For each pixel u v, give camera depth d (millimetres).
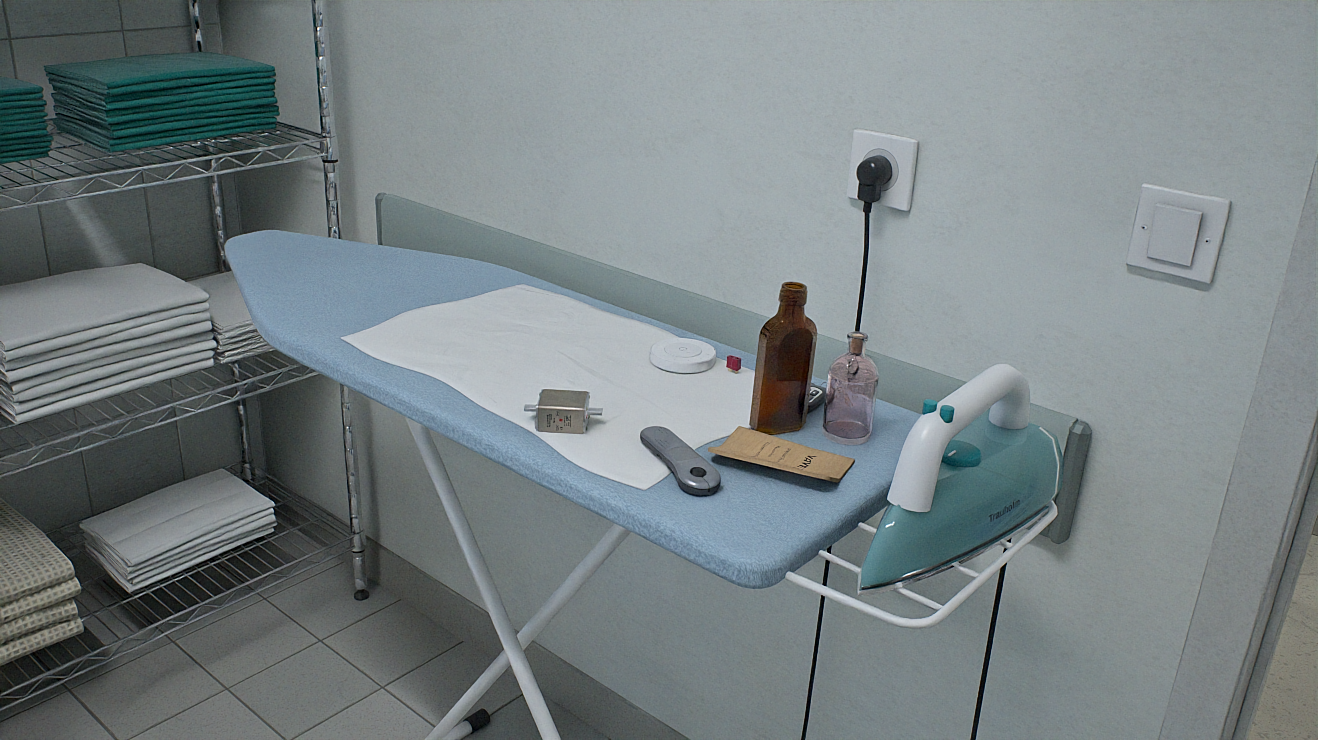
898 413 1241
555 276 1749
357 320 1427
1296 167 1057
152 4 2121
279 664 2158
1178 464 1208
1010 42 1204
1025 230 1250
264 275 1566
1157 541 1247
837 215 1407
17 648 1880
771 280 1503
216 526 2173
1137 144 1147
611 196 1655
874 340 1421
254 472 2507
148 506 2220
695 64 1489
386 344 1356
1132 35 1121
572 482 1083
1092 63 1154
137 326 1903
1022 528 1056
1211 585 1213
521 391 1251
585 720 2045
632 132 1594
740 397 1259
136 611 2290
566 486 1087
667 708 1892
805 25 1364
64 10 2008
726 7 1432
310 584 2401
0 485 2164
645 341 1398
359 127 2021
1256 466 1148
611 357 1349
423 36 1837
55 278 2008
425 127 1897
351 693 2092
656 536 1021
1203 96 1094
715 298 1576
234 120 1956
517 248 1792
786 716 1709
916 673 1521
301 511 2554
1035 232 1243
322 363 1327
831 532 1026
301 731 1995
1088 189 1192
